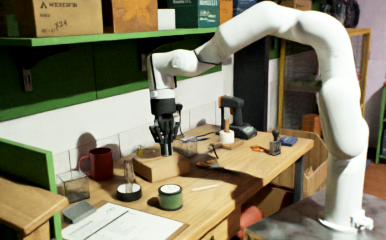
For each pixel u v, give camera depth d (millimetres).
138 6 1253
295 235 1071
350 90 942
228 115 2371
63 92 1373
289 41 2784
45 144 1352
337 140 971
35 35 988
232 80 2356
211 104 2197
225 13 1703
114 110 1596
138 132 1732
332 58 1002
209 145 1772
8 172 1025
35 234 853
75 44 1388
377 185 3378
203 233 1105
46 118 1342
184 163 1441
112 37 1166
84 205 1169
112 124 1597
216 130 2003
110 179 1420
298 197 1872
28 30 998
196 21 1527
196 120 2095
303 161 1835
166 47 1799
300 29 989
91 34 1123
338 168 1060
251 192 1333
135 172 1479
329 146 990
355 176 1052
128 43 1599
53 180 936
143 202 1237
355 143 957
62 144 1409
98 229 1073
